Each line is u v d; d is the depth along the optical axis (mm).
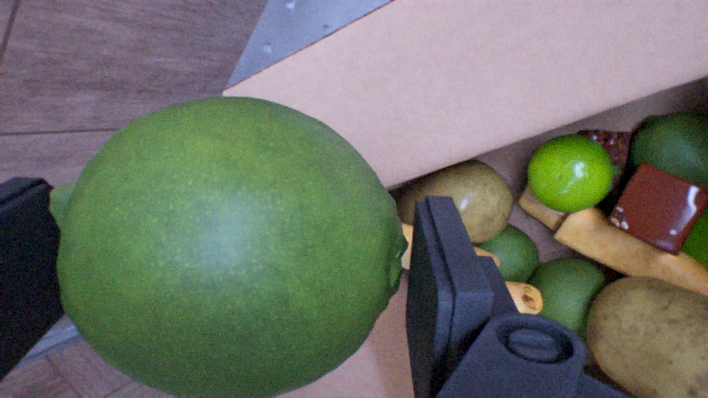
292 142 94
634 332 314
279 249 85
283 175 88
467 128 298
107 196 87
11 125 401
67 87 419
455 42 265
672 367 291
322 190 91
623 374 319
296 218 87
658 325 306
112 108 472
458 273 76
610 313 330
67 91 422
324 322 91
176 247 83
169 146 89
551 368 61
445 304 73
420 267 94
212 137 90
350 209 93
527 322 70
